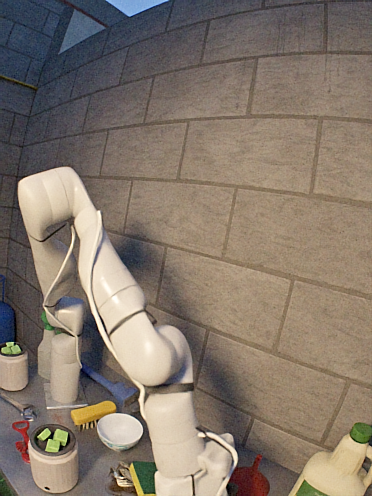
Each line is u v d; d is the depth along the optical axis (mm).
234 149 736
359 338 558
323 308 608
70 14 1479
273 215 680
